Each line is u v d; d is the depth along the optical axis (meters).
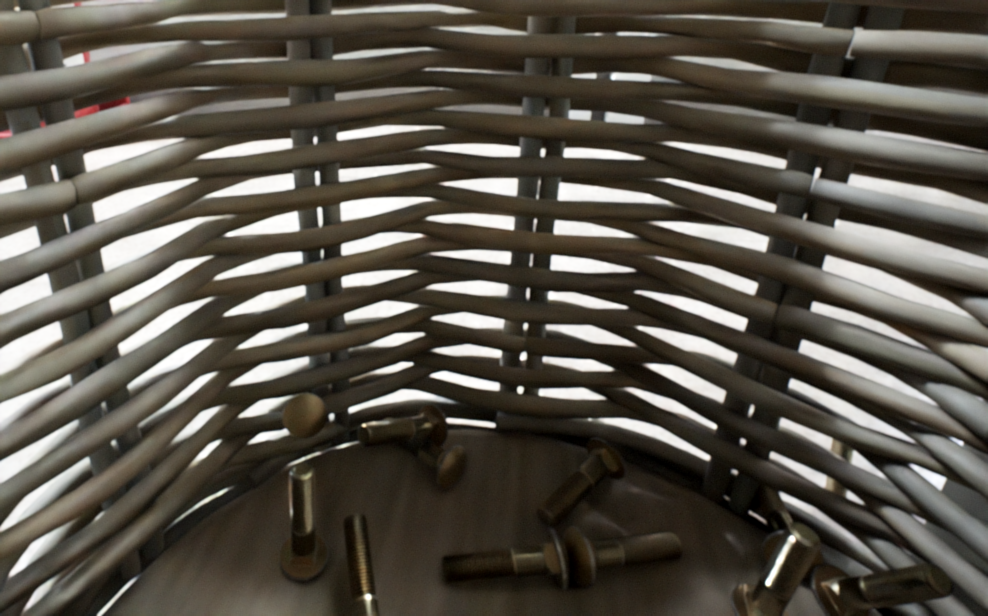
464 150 0.996
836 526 0.353
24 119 0.212
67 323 0.234
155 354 0.255
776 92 0.255
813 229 0.254
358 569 0.243
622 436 0.331
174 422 0.272
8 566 0.217
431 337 0.343
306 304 0.307
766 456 0.289
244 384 0.307
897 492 0.248
